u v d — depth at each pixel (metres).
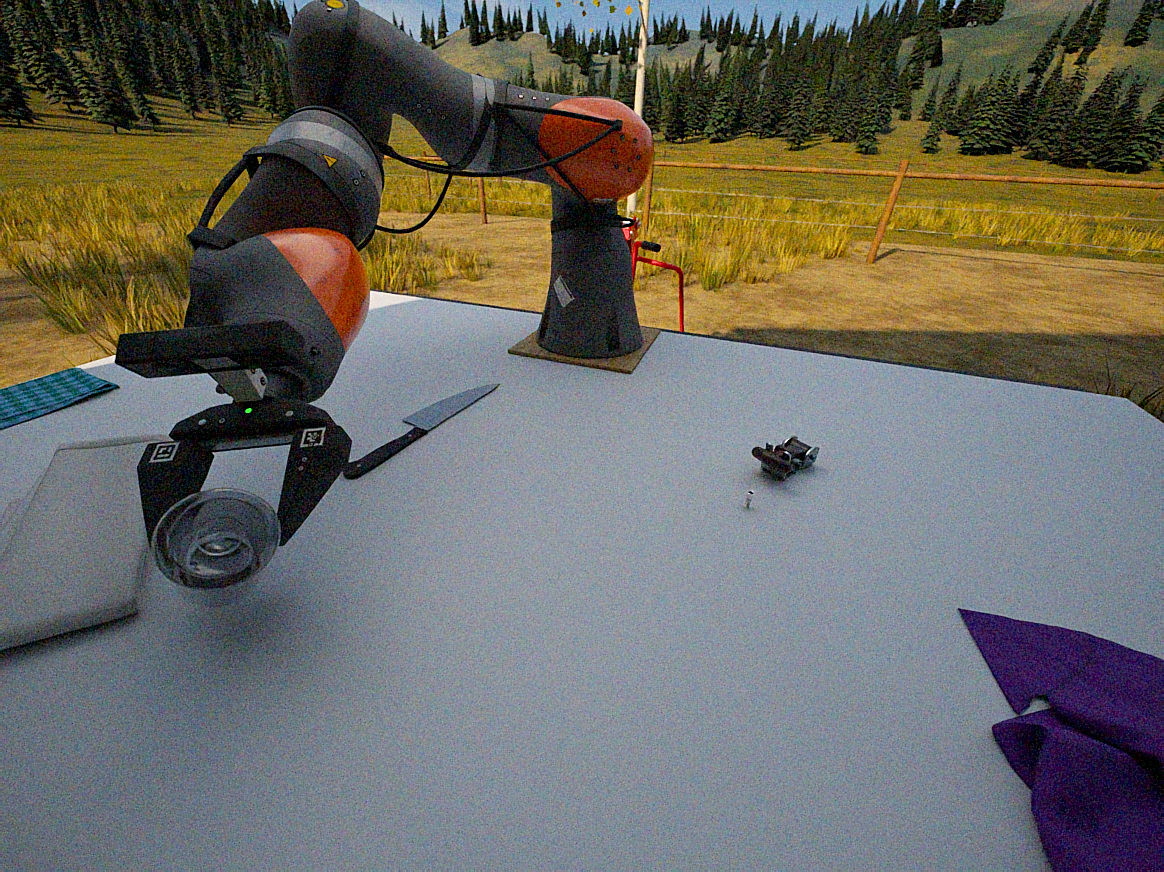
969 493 0.579
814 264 6.313
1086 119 41.347
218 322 0.449
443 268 5.075
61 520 0.426
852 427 0.720
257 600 0.415
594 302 0.886
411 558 0.464
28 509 0.426
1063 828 0.273
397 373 0.854
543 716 0.335
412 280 4.641
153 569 0.442
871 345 3.482
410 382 0.822
